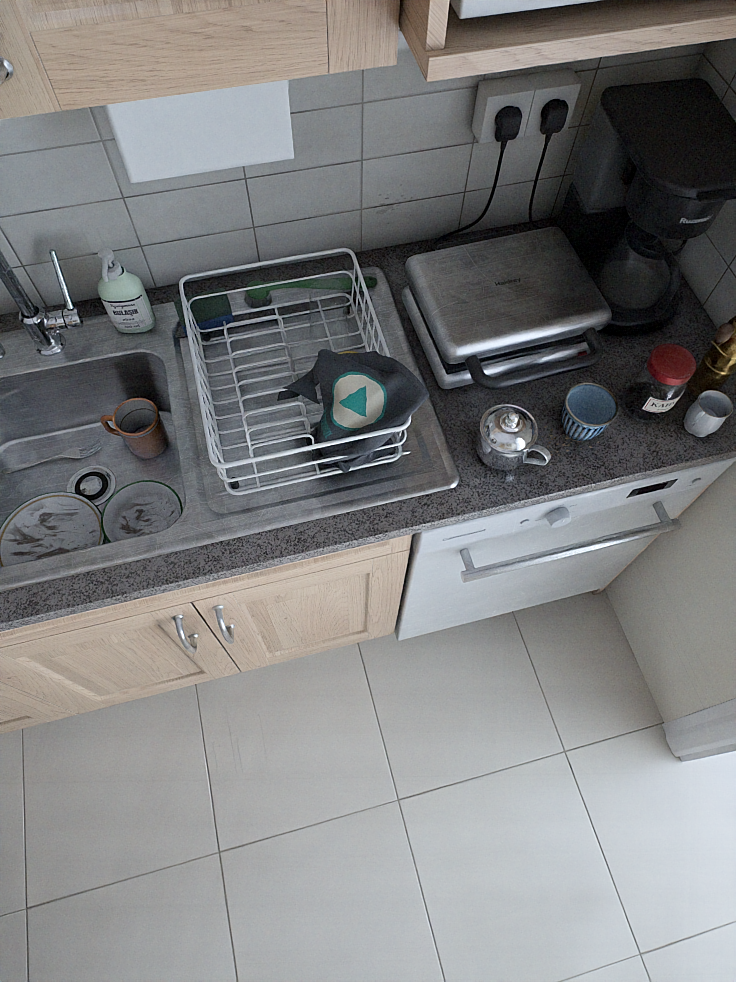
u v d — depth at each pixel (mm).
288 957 1517
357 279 1246
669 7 628
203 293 1203
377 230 1270
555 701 1790
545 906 1572
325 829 1639
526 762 1720
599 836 1642
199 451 1094
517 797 1679
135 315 1156
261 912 1556
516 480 1075
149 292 1247
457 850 1623
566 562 1506
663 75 1135
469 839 1634
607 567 1642
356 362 1010
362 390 985
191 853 1609
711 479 1249
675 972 1518
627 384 1168
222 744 1725
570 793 1686
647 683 1812
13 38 559
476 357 1065
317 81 992
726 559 1364
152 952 1518
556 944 1538
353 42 633
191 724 1746
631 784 1698
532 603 1770
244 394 1146
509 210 1312
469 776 1700
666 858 1623
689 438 1119
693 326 1232
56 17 558
